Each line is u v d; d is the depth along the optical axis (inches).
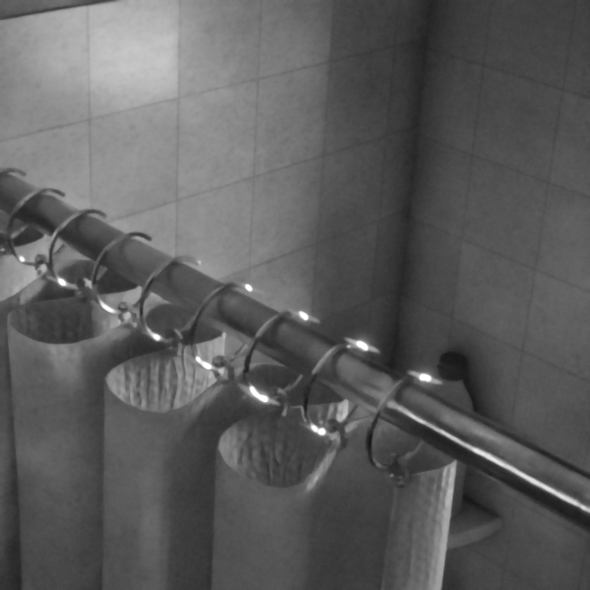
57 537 33.69
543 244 58.30
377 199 61.23
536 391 61.04
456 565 68.34
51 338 33.68
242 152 53.38
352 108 57.50
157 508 30.01
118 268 31.22
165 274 30.13
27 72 44.26
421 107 61.08
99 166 48.08
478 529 64.00
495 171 59.05
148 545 30.56
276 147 54.78
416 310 65.10
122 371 30.68
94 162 47.84
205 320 29.45
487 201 59.88
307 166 56.69
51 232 32.90
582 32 53.75
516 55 56.42
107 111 47.42
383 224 62.29
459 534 63.50
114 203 49.28
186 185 51.72
